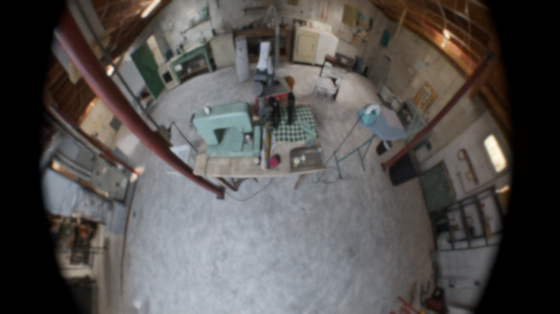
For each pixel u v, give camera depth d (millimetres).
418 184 1028
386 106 2381
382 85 2521
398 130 649
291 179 1343
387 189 1157
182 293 460
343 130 1734
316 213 1136
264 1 1939
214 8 1771
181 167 546
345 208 1130
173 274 546
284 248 959
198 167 600
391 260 589
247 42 2812
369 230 925
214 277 707
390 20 1370
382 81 2608
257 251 934
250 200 1209
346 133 1704
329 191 1255
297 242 988
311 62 2737
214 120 456
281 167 627
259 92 487
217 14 1931
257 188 1281
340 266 785
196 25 1914
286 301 643
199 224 988
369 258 735
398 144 1625
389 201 1051
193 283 590
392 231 804
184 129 1698
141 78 1393
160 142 365
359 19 1831
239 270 805
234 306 566
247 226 1063
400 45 1357
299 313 552
